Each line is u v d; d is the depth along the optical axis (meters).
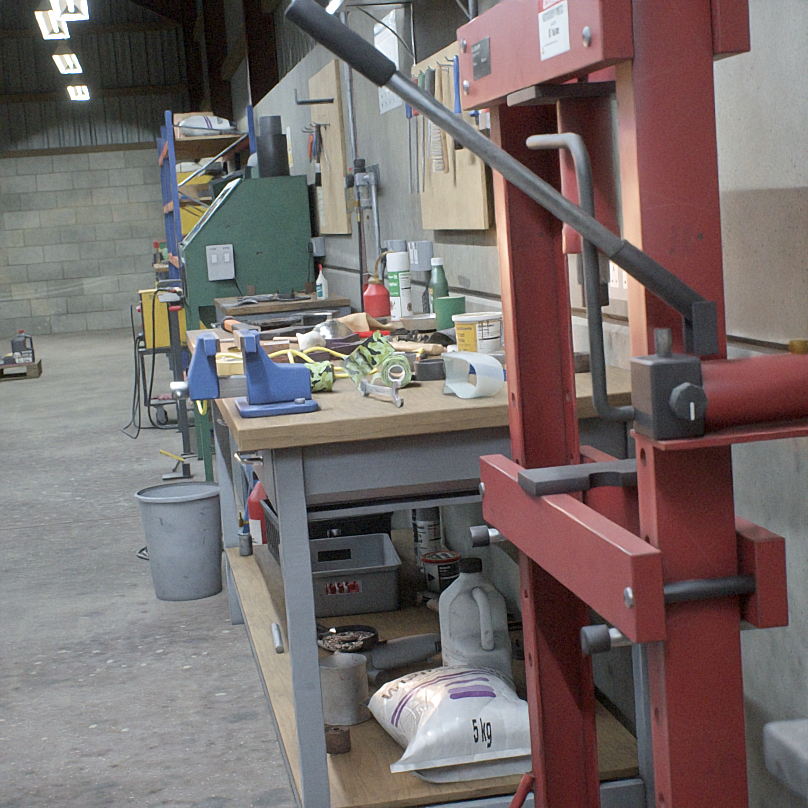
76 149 19.586
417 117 4.436
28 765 3.645
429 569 4.002
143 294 9.613
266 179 7.230
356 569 3.812
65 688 4.241
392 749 2.862
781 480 2.194
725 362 1.595
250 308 6.185
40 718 3.993
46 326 19.643
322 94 6.587
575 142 1.612
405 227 5.003
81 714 4.001
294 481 2.482
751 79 2.166
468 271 4.121
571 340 2.261
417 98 1.514
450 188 4.076
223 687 4.142
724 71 2.259
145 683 4.232
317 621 3.805
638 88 1.621
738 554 1.712
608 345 2.947
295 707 2.540
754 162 2.183
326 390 2.818
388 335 3.631
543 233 2.292
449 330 3.524
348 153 6.115
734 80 2.226
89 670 4.398
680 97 1.630
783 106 2.070
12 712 4.062
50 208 19.492
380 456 2.512
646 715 2.628
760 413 1.589
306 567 2.501
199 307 7.254
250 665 4.329
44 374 13.936
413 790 2.653
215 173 14.021
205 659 4.422
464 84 2.220
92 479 7.800
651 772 2.641
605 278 1.960
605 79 2.001
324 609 3.830
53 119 19.574
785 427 1.597
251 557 4.585
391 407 2.532
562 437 2.331
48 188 19.461
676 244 1.647
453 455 2.532
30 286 19.556
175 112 19.816
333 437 2.436
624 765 2.695
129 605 5.125
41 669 4.445
